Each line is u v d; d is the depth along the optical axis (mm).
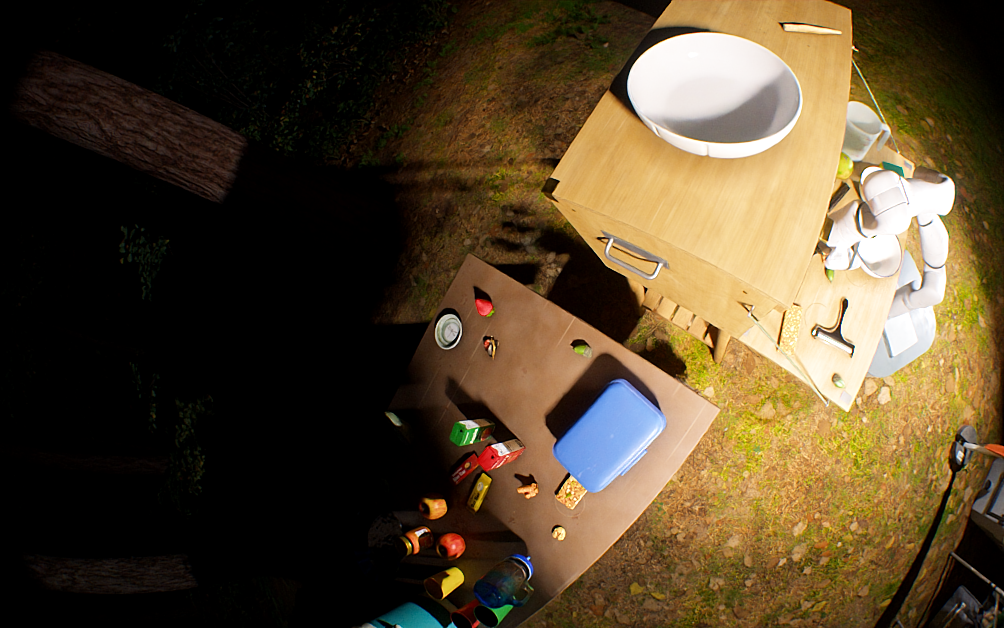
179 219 4363
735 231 358
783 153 331
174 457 3768
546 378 721
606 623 1200
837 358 529
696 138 388
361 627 513
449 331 869
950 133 538
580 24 2024
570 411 680
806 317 585
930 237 339
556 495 643
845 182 547
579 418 597
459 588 720
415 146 2653
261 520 3474
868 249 505
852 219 349
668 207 407
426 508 745
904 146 792
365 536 929
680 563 1135
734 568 1005
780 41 330
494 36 2543
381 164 2903
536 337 751
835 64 275
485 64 2466
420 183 2473
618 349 656
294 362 3100
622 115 464
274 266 3059
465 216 2130
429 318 2119
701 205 385
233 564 1924
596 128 483
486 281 849
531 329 761
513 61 2287
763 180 344
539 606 608
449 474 801
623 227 457
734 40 315
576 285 1658
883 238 470
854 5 800
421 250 2286
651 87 416
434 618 627
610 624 1189
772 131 325
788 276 317
